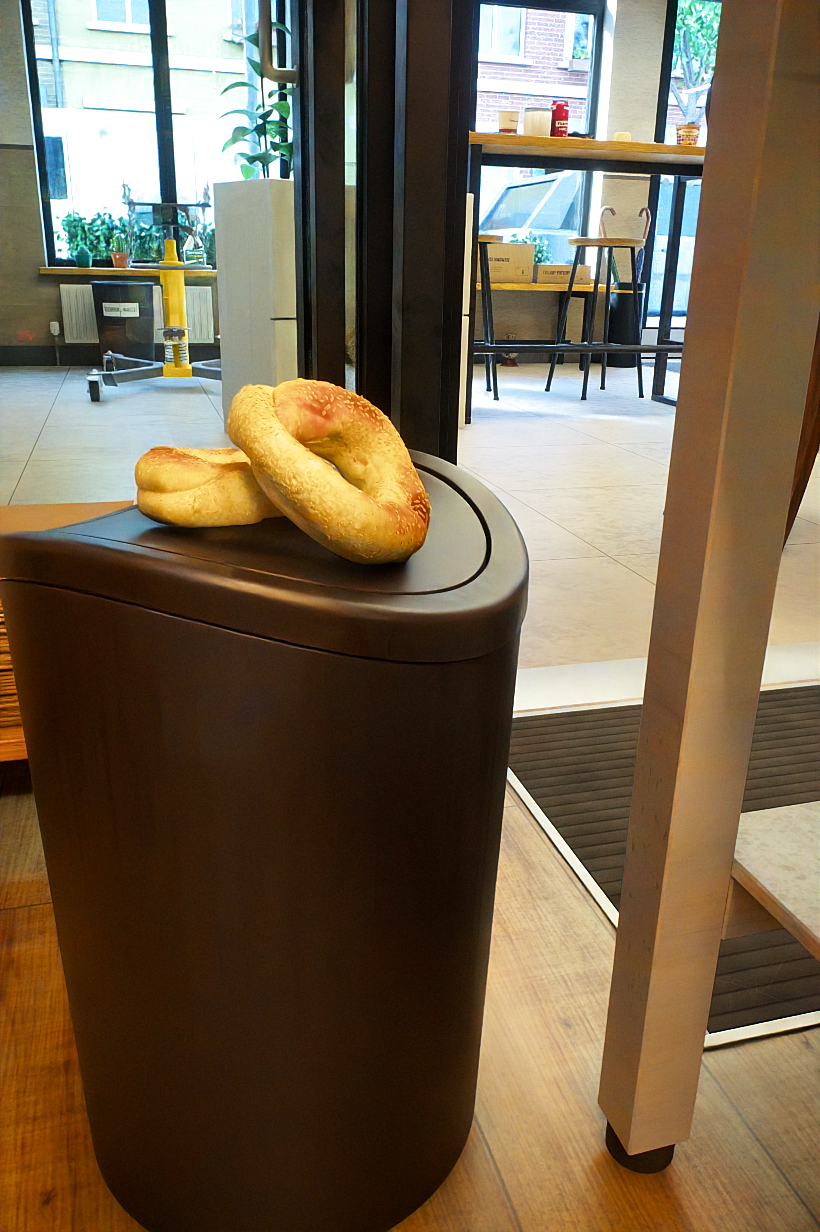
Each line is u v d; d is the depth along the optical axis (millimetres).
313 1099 526
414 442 709
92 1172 625
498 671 509
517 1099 687
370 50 1002
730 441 464
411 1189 593
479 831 537
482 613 476
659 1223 600
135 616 422
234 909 474
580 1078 706
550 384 4469
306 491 450
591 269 5683
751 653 512
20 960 810
